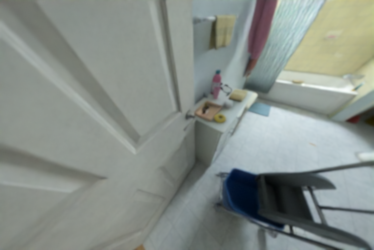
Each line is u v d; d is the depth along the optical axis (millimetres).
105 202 316
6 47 109
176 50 297
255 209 834
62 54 143
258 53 927
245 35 1015
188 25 295
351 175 1037
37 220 197
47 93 142
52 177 191
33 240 205
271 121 1674
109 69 189
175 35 273
